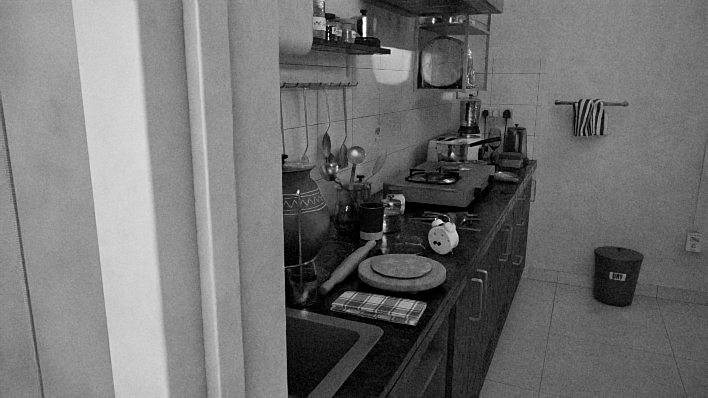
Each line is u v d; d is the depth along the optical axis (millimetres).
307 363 1154
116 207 320
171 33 309
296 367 1168
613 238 3376
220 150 343
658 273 3311
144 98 296
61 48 331
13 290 404
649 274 3333
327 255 1554
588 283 3484
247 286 408
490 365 2529
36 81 346
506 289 2703
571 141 3358
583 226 3434
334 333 1112
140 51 290
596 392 2317
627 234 3337
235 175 380
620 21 3115
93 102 310
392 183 2138
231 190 358
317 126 1827
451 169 2477
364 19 1875
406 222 1921
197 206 342
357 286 1323
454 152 2441
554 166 3431
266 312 438
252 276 414
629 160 3246
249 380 424
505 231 2423
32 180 368
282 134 1548
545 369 2498
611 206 3342
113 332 345
